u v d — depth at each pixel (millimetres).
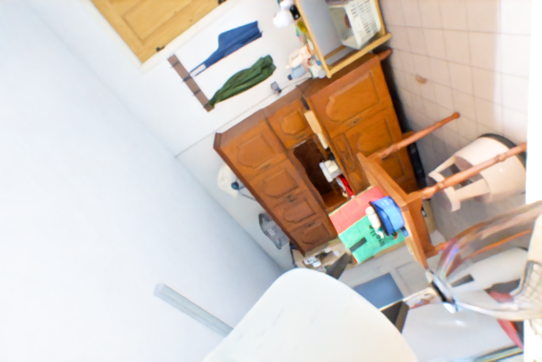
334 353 86
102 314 1458
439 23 1555
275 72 2684
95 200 1790
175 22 2343
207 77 2635
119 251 1758
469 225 2694
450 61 1639
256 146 2709
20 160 1483
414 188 3142
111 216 1843
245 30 2417
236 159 2767
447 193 1608
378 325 97
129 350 1492
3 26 1849
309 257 3888
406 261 3780
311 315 95
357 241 1763
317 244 3674
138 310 1665
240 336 92
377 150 2787
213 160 3176
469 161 1581
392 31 2100
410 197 1526
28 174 1482
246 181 2941
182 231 2501
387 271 3829
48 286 1298
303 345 86
